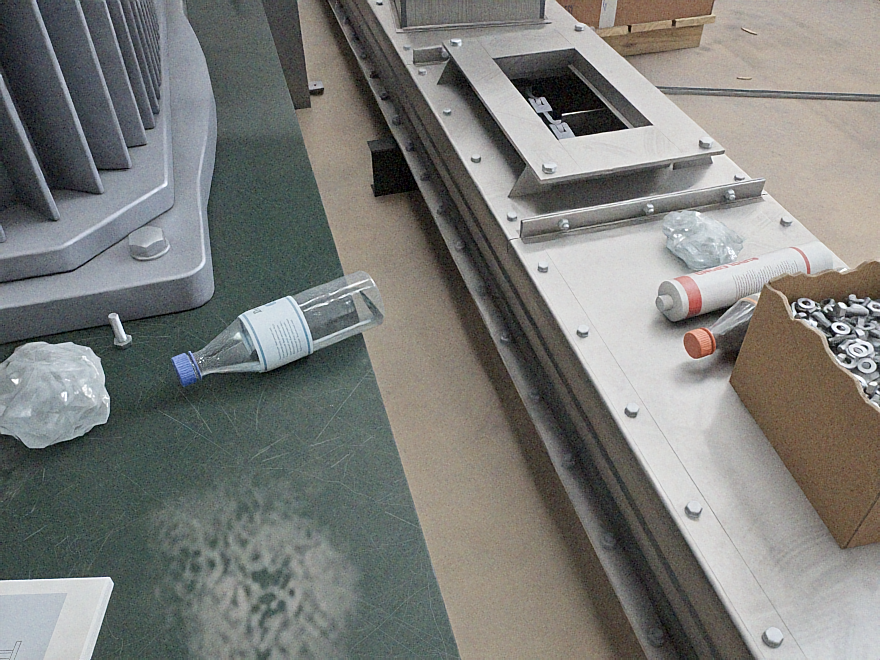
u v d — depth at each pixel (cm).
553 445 104.8
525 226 100.5
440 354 139.9
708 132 200.5
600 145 109.0
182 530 64.6
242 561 62.4
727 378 82.7
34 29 74.8
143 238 84.0
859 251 161.9
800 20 256.9
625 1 221.1
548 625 101.7
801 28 251.8
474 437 125.5
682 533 68.7
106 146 89.5
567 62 136.2
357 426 72.9
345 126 204.5
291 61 202.8
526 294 113.8
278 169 107.8
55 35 80.5
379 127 204.0
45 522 65.3
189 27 133.8
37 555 63.0
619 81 124.4
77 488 67.9
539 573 107.3
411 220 171.7
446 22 155.4
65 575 61.6
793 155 191.5
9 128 76.8
